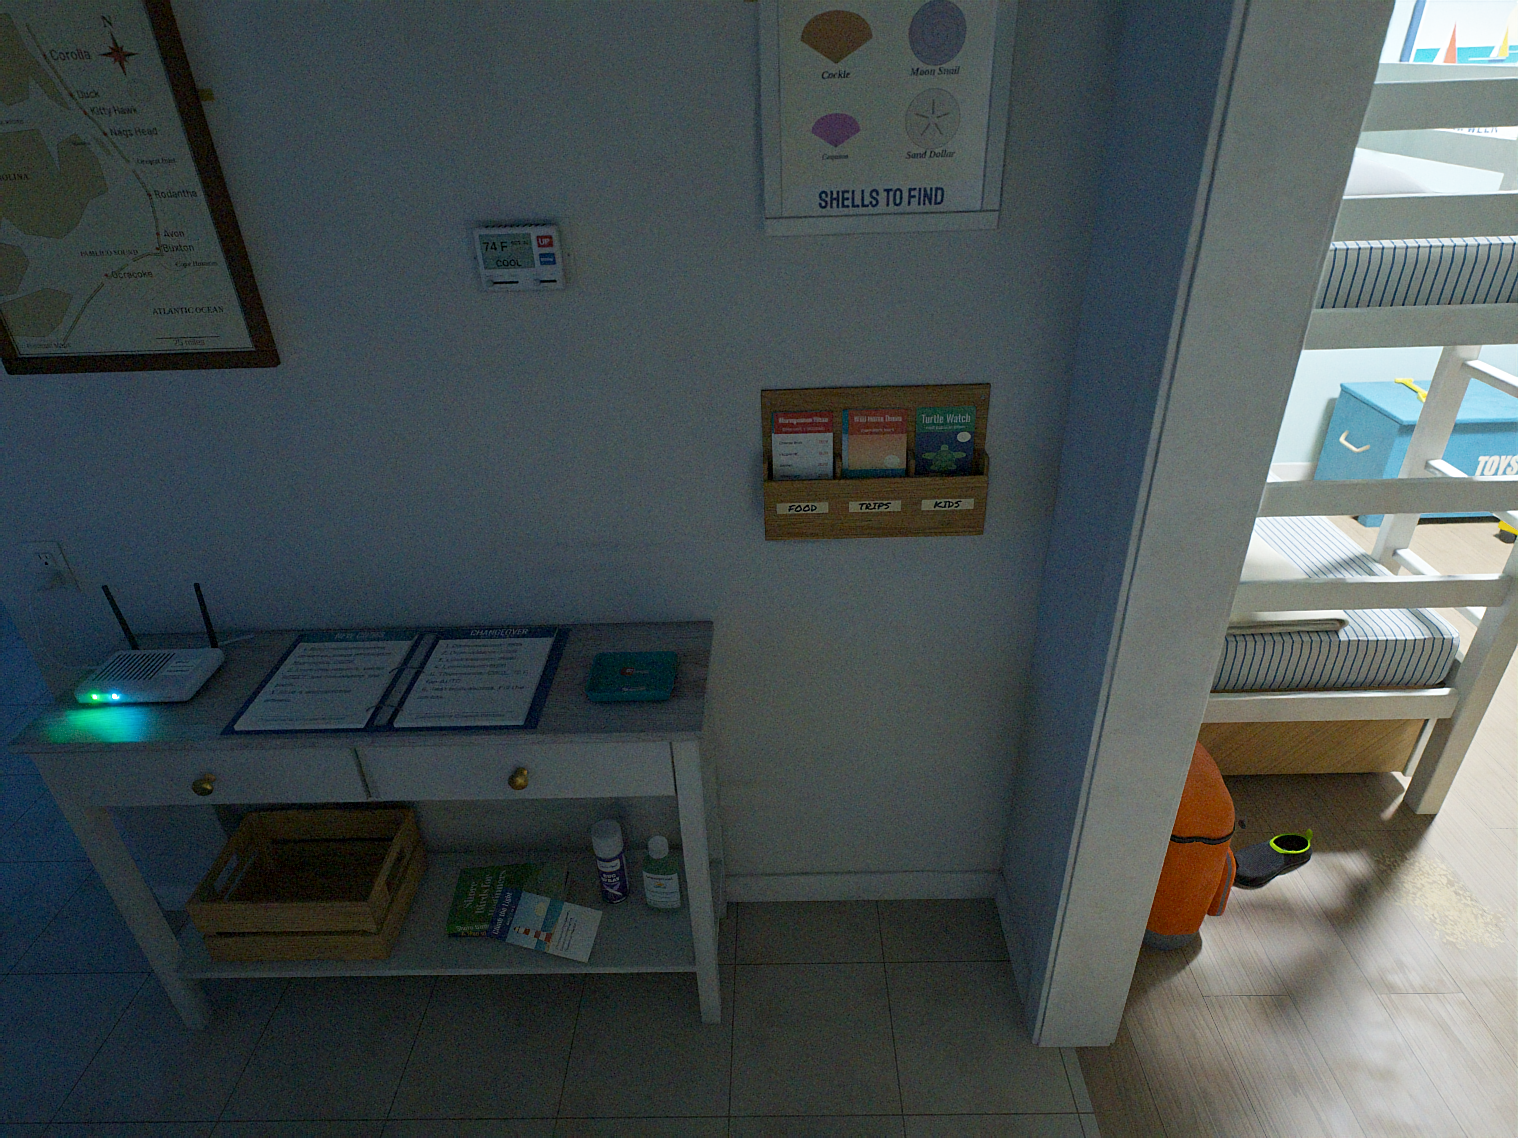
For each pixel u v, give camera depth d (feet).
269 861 6.583
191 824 6.739
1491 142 6.734
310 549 5.547
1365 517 11.968
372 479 5.306
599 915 6.064
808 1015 6.220
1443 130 7.227
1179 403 3.735
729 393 5.024
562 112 4.327
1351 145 3.262
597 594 5.693
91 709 5.164
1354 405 12.140
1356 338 5.661
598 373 4.973
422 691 5.145
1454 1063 5.789
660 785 5.056
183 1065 6.054
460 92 4.288
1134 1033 6.032
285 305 4.800
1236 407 3.741
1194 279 3.486
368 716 4.990
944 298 4.753
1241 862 7.119
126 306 4.768
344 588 5.686
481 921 6.048
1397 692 7.094
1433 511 6.260
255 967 5.979
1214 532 4.035
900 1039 6.049
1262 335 3.590
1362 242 5.599
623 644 5.557
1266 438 3.809
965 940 6.697
